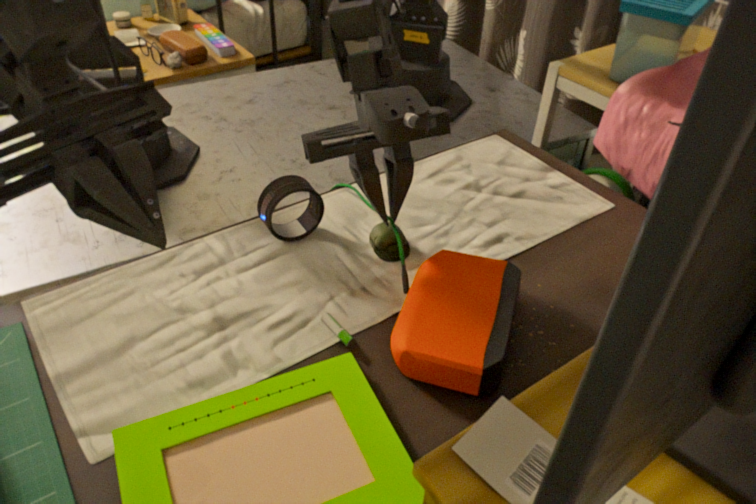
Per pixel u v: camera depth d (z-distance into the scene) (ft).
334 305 1.975
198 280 2.049
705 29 3.228
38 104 1.350
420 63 3.423
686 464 1.235
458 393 1.717
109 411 1.633
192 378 1.727
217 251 2.171
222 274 2.076
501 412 1.314
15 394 1.658
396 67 1.948
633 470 0.904
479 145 2.826
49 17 1.163
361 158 1.967
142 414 1.628
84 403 1.650
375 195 2.028
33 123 1.325
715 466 1.206
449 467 1.230
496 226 2.333
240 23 6.581
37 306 1.932
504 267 1.956
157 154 2.883
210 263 2.119
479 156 2.747
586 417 0.680
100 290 1.997
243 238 2.230
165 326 1.880
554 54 4.489
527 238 2.280
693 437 1.257
